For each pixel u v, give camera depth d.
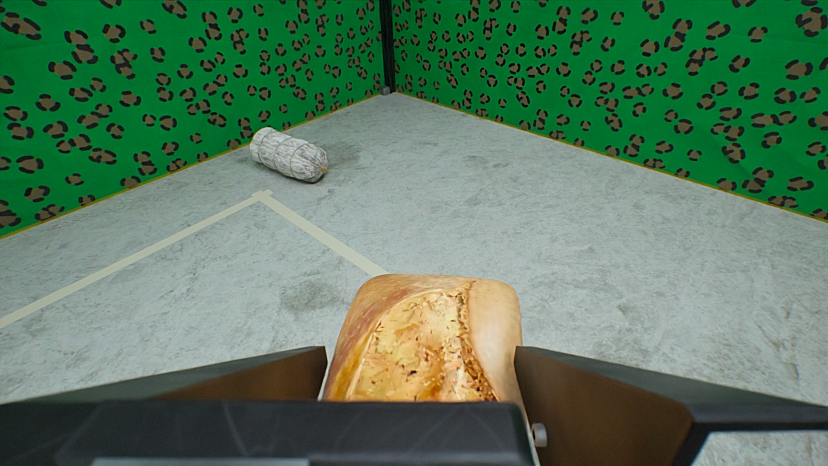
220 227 0.494
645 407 0.057
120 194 0.557
